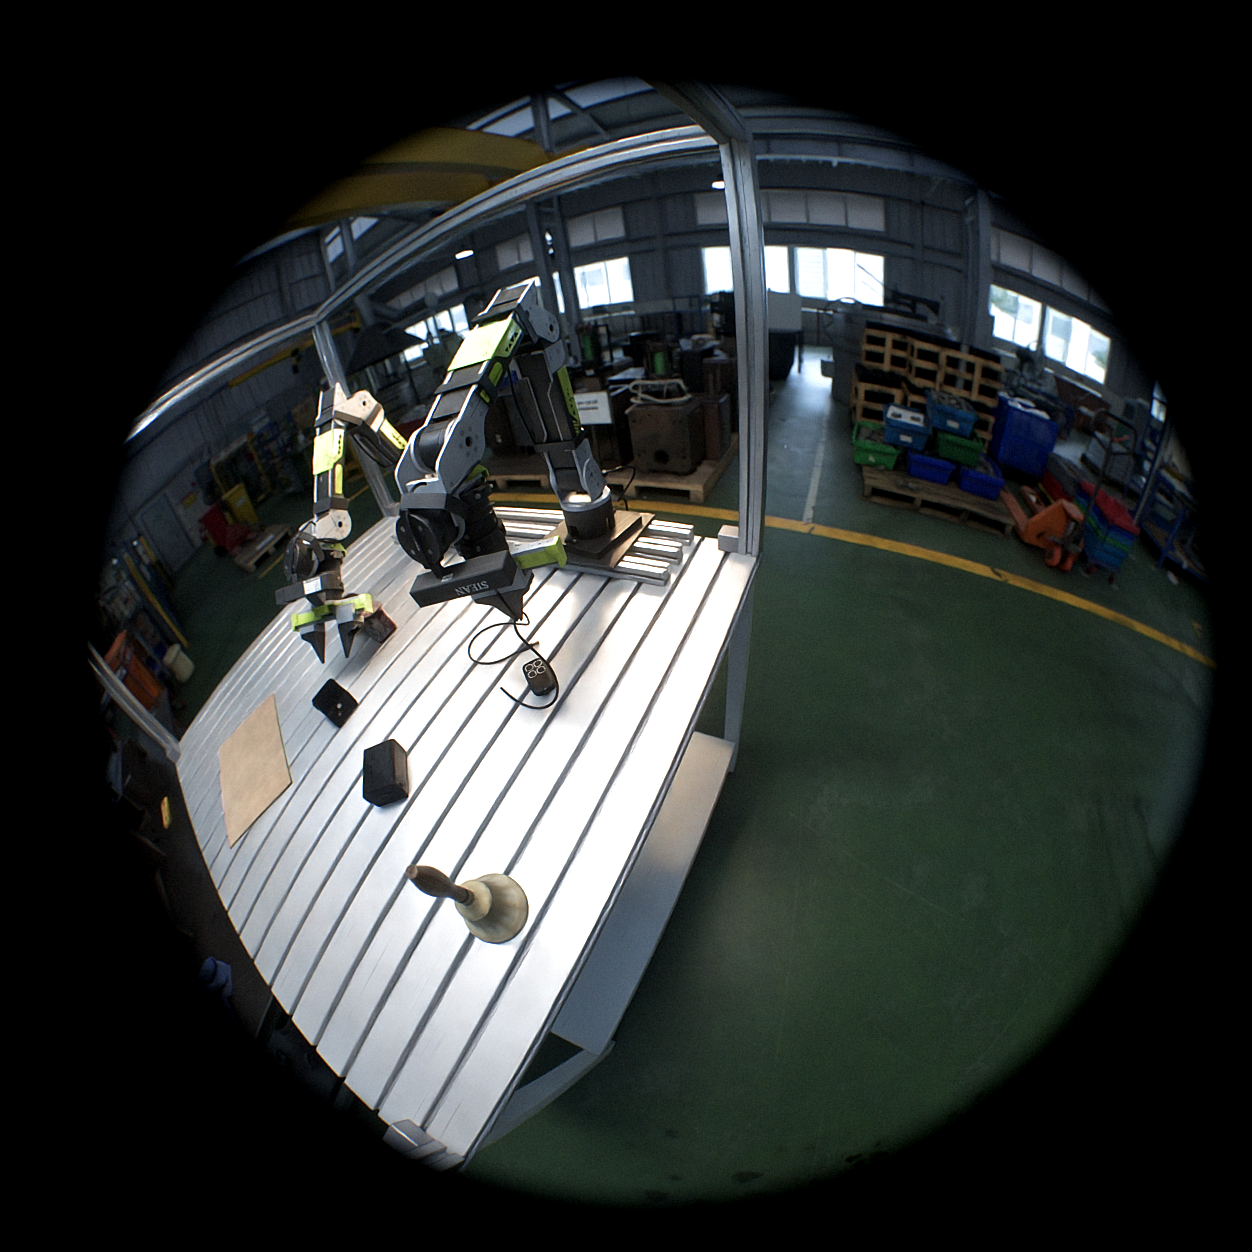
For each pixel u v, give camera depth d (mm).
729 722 1137
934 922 887
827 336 9107
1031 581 1855
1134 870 651
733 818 1263
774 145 2679
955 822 1095
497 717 546
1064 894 762
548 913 363
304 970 277
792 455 3172
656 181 6968
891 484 2449
